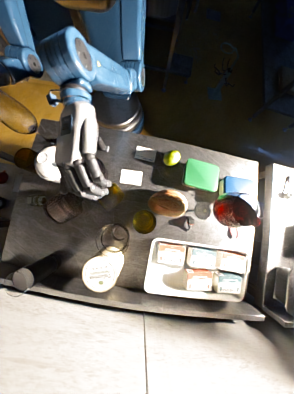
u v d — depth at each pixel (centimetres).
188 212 48.5
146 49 156.6
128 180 48.2
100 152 48.9
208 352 30.5
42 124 48.6
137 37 42.0
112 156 49.0
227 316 37.6
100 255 34.3
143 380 22.9
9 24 42.1
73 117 23.1
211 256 42.9
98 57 26.0
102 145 44.7
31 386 19.1
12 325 28.0
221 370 26.5
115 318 36.9
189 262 42.9
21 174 101.6
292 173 51.4
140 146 50.1
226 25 171.9
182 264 42.1
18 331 27.1
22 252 43.0
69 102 23.0
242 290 42.6
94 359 25.1
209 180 44.7
